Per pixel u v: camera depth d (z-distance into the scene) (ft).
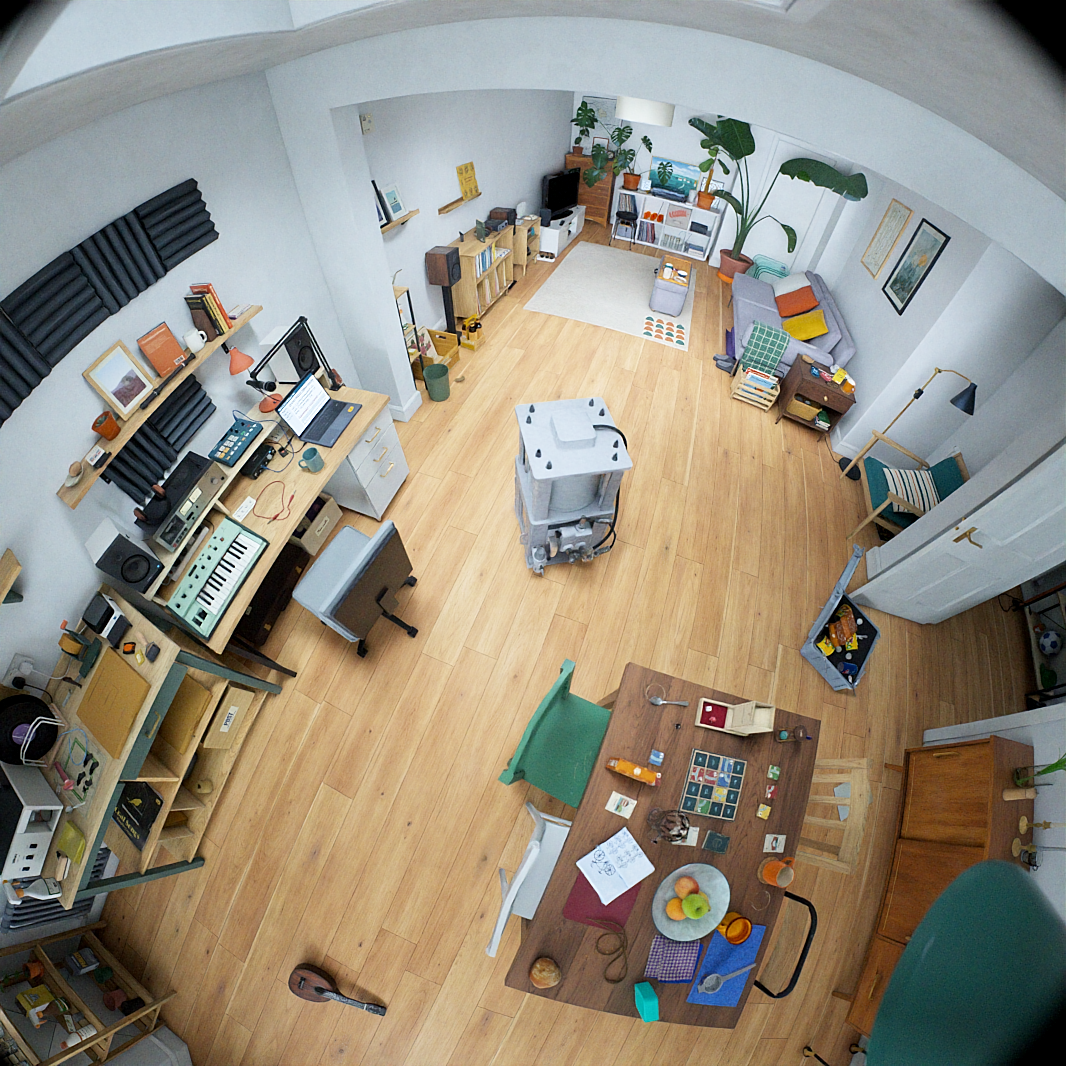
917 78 0.961
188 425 4.806
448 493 8.416
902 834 4.160
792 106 2.112
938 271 4.974
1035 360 4.055
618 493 6.043
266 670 6.532
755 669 6.569
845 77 1.616
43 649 3.210
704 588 7.378
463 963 4.253
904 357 6.364
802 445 9.359
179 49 1.031
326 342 7.177
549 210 12.724
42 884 1.917
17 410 2.376
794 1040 2.989
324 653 6.744
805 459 9.109
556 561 7.632
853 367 8.746
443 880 4.959
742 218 11.885
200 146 2.899
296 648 6.766
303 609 7.141
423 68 2.841
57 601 3.381
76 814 2.627
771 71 1.912
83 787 2.785
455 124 7.083
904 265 6.190
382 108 5.057
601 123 11.778
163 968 3.438
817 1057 2.515
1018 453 3.622
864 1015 2.503
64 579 3.453
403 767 5.850
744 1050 3.069
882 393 7.252
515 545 7.828
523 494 6.498
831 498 8.505
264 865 4.819
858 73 1.456
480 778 5.800
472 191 9.098
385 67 2.858
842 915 4.115
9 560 2.517
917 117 1.530
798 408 9.022
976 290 4.175
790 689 6.340
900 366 6.516
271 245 4.862
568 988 2.612
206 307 3.945
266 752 5.806
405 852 5.161
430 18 2.048
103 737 3.090
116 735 3.129
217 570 4.690
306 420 6.013
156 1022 2.742
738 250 13.117
